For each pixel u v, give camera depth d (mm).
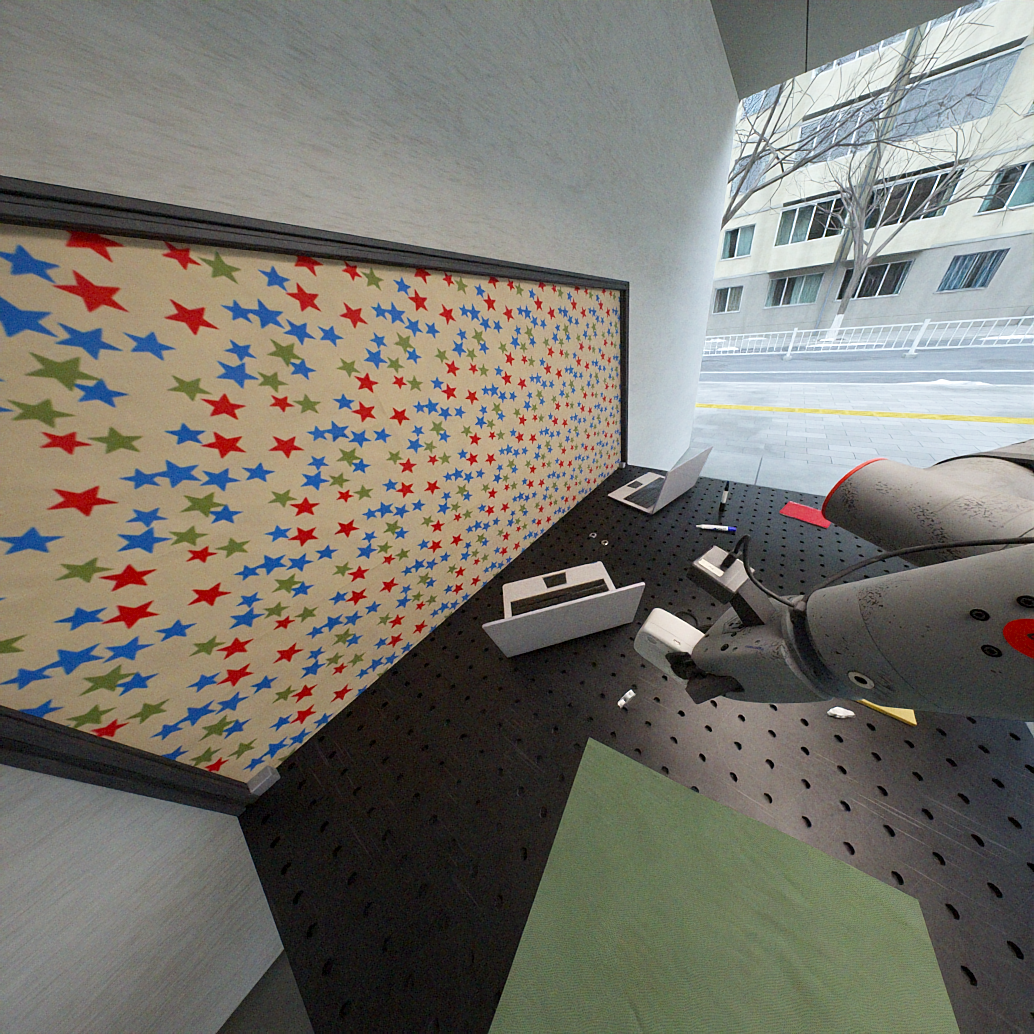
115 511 341
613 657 681
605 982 343
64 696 343
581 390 1103
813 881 392
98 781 361
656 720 567
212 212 330
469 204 685
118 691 375
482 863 429
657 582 868
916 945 348
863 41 1652
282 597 494
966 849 406
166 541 378
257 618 473
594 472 1366
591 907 389
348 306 472
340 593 569
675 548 991
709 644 267
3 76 286
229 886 621
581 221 1014
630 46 1001
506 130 715
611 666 664
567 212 949
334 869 436
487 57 640
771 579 844
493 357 732
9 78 288
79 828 438
